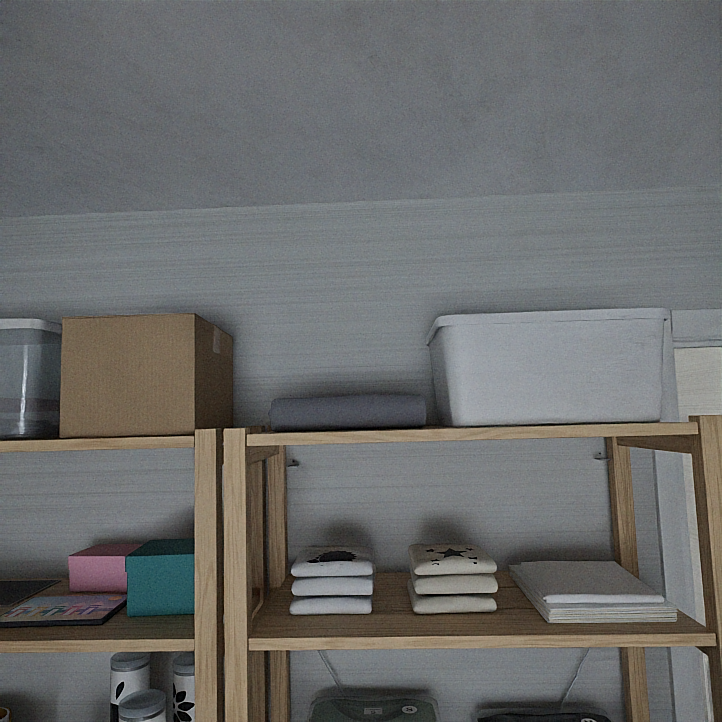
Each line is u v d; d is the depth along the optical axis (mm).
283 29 726
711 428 847
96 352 943
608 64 819
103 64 786
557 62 811
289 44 756
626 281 1262
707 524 837
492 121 969
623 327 909
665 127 1006
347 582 940
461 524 1229
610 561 1094
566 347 912
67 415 933
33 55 763
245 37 739
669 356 1230
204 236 1319
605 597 888
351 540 1237
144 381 937
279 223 1314
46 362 1308
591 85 870
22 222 1344
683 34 758
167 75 815
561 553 1213
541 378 913
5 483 1285
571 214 1283
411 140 1027
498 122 973
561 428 861
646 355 906
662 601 880
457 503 1233
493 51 782
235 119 939
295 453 1261
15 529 1274
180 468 1270
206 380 1007
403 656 1208
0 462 1291
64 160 1067
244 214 1320
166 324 946
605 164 1150
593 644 829
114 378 938
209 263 1312
